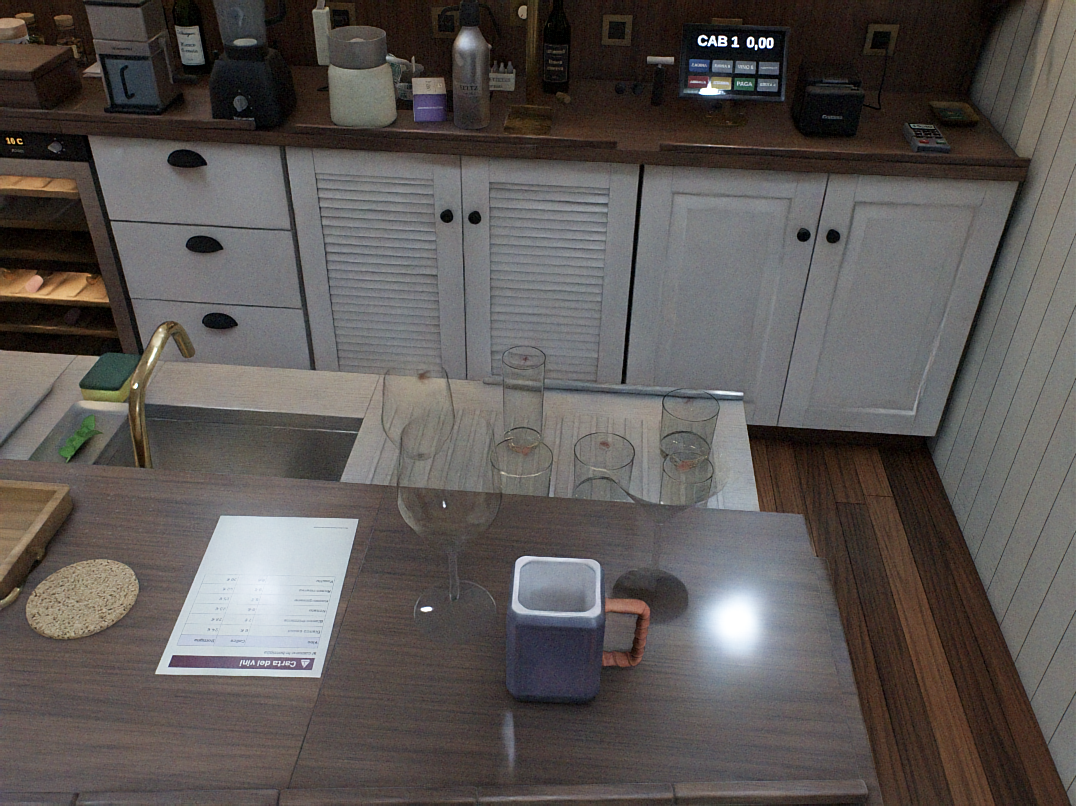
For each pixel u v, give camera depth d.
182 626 0.924
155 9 2.444
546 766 0.810
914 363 2.678
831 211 2.441
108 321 2.989
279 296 2.727
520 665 0.825
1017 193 2.428
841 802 0.785
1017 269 2.397
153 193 2.575
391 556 1.005
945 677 2.240
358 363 2.840
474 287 2.656
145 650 0.901
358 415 1.505
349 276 2.673
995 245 2.458
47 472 1.104
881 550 2.573
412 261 2.631
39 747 0.818
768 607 0.957
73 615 0.926
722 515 1.065
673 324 2.671
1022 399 2.321
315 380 1.580
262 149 2.476
